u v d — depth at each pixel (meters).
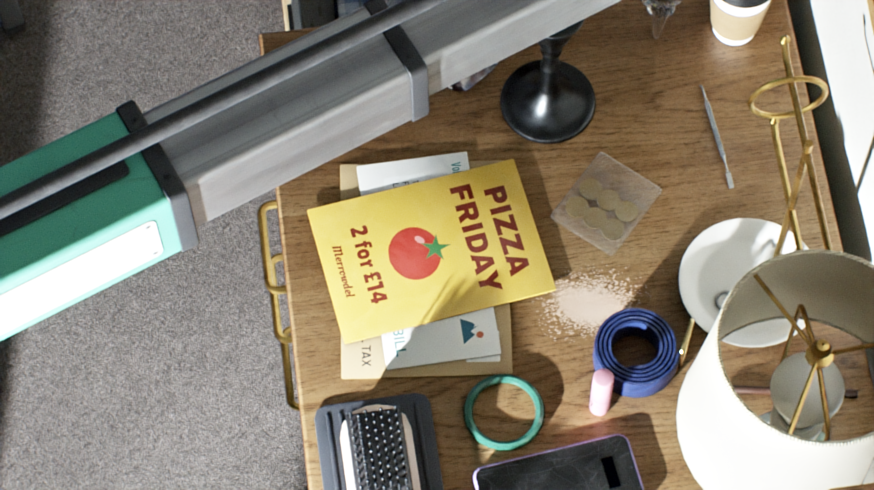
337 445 2.195
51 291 1.799
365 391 2.222
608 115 2.348
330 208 2.299
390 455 2.158
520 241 2.281
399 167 2.320
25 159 1.794
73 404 3.024
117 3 3.283
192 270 3.104
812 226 2.292
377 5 1.857
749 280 1.863
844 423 2.204
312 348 2.242
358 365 2.231
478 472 2.177
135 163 1.792
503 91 2.354
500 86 2.363
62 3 3.284
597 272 2.273
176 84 3.226
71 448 2.998
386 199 2.302
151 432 3.006
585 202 2.303
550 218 2.299
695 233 2.290
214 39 3.256
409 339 2.240
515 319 2.253
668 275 2.271
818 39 2.397
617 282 2.268
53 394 3.030
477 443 2.199
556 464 2.180
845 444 1.782
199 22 3.268
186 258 3.112
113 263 1.813
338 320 2.247
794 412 1.879
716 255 2.271
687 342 2.201
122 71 3.236
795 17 2.496
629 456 2.183
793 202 2.088
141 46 3.253
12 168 1.791
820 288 1.933
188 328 3.069
